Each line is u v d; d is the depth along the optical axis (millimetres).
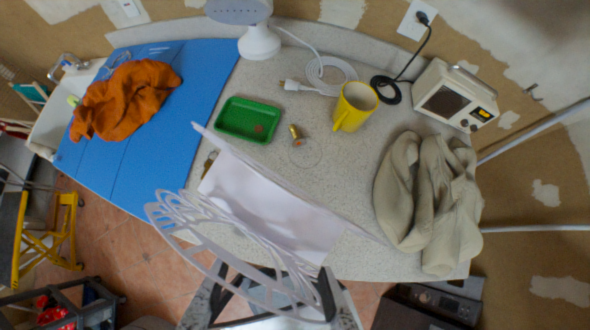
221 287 78
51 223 1084
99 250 1083
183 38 518
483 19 218
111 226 1158
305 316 350
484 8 197
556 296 216
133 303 985
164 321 955
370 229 376
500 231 513
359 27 405
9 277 407
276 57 499
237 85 467
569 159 268
